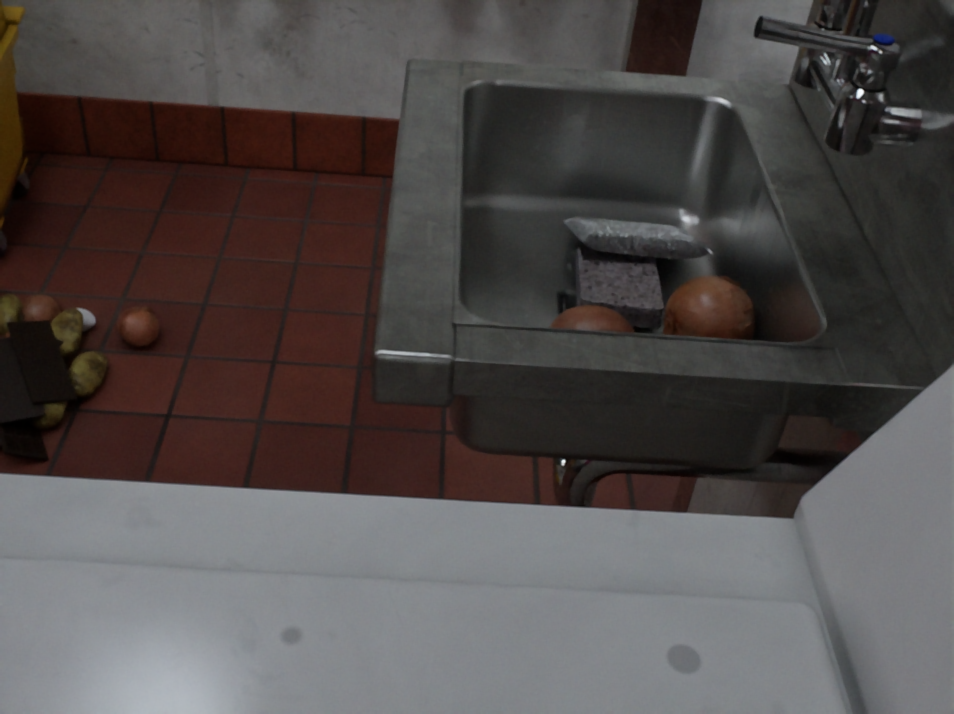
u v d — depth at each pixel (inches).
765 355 27.30
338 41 89.82
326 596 16.77
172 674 15.51
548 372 26.49
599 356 26.78
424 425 73.07
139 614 16.26
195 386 74.42
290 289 83.88
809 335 29.44
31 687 15.19
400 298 28.00
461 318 27.52
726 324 32.78
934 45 28.28
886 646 16.57
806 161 35.41
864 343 27.96
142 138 95.60
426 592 16.97
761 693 15.99
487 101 38.82
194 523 18.91
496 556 18.84
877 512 17.89
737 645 16.62
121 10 88.33
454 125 35.56
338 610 16.58
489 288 37.26
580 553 19.03
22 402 68.74
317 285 84.47
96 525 18.72
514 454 30.80
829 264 30.73
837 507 18.81
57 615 16.14
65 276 83.01
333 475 68.91
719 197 39.51
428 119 35.75
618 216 41.40
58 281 82.46
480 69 39.04
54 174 94.21
